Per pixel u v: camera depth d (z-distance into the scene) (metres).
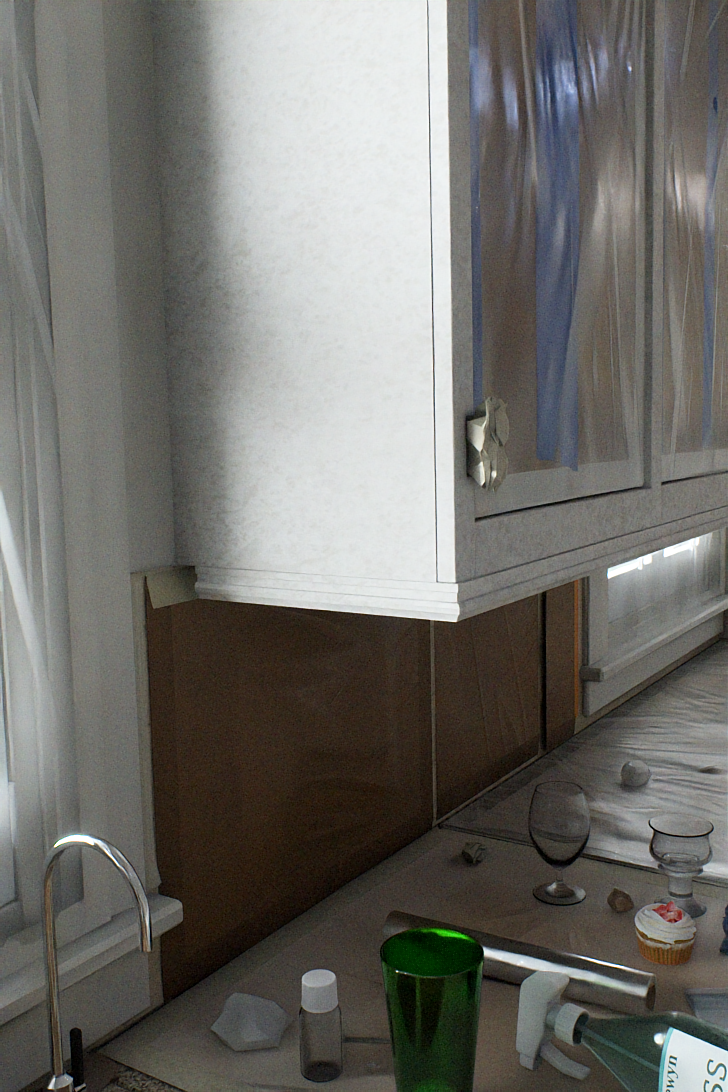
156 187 1.086
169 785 1.125
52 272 0.951
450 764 1.641
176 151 1.071
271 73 0.999
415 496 0.964
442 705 1.612
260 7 0.998
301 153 0.991
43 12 0.933
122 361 1.058
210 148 1.047
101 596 1.030
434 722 1.597
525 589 1.059
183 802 1.145
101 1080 1.001
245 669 1.215
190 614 1.139
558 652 1.947
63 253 0.964
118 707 1.053
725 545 2.832
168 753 1.122
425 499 0.959
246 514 1.073
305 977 0.997
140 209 1.069
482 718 1.724
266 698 1.236
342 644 1.356
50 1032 0.893
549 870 1.441
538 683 1.905
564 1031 0.958
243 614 1.213
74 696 0.993
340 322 0.987
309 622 1.312
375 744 1.414
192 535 1.115
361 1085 0.985
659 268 1.370
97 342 1.010
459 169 0.926
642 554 1.359
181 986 1.153
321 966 1.202
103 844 0.836
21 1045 0.970
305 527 1.035
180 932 1.149
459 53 0.917
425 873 1.441
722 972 1.168
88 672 1.010
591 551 1.204
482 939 1.166
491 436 0.941
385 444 0.975
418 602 0.969
